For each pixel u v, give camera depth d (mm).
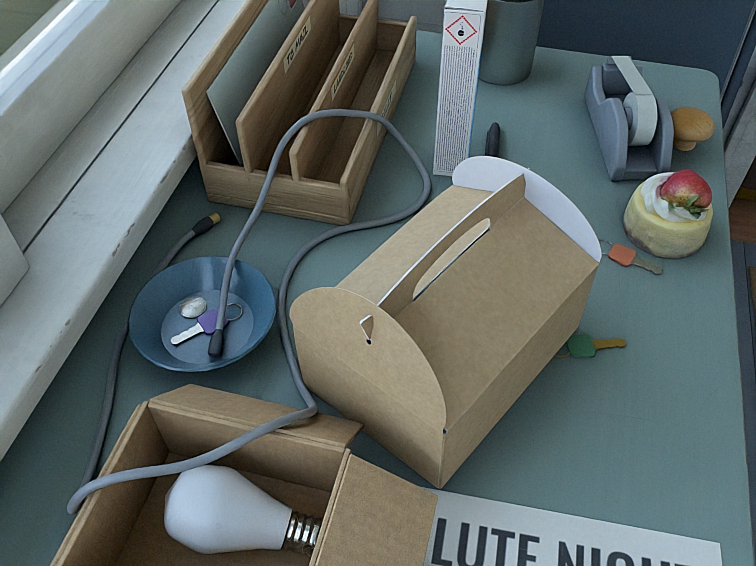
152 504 529
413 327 497
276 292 662
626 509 531
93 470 543
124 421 577
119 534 498
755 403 1452
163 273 640
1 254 544
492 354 509
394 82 797
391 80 780
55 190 641
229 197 727
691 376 604
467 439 526
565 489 541
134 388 597
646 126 732
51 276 576
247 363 613
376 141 764
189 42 792
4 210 621
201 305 643
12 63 766
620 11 1319
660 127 740
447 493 538
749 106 1451
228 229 714
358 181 716
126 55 757
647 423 576
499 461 555
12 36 1830
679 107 840
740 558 508
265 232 711
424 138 804
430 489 540
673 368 609
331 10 841
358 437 568
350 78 795
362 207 734
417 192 748
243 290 649
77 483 544
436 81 873
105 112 712
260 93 676
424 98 851
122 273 677
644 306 652
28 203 630
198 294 653
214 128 702
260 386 598
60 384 599
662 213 667
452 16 624
